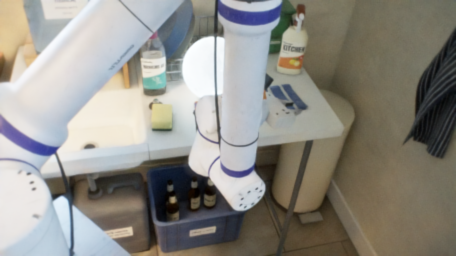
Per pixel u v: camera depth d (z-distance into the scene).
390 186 1.696
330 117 1.342
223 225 1.848
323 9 1.777
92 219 1.638
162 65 1.281
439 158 1.407
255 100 0.811
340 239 2.037
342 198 2.081
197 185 2.080
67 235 0.895
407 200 1.599
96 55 0.699
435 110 1.354
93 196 1.663
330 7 1.779
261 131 1.261
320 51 1.930
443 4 1.314
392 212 1.702
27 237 0.579
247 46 0.717
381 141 1.722
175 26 1.367
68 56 0.692
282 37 1.577
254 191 0.987
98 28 0.687
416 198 1.546
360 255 1.963
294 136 1.278
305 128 1.290
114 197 1.695
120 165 1.226
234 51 0.732
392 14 1.562
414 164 1.536
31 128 0.696
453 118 1.266
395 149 1.637
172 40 1.362
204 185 2.093
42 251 0.622
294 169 1.922
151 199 1.802
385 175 1.721
